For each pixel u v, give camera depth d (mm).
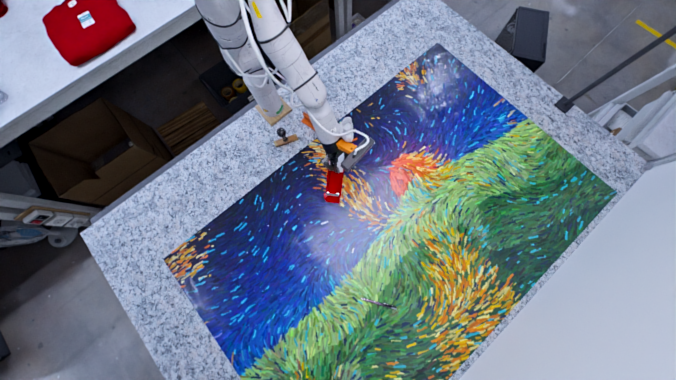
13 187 1641
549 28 2155
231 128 1019
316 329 825
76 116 1559
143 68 2117
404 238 895
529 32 1568
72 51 1014
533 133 991
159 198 949
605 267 719
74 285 1680
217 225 918
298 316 836
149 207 940
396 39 1119
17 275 1702
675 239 630
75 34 1036
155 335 829
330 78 1072
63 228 1745
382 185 947
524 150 973
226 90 2015
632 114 1657
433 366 793
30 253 1739
